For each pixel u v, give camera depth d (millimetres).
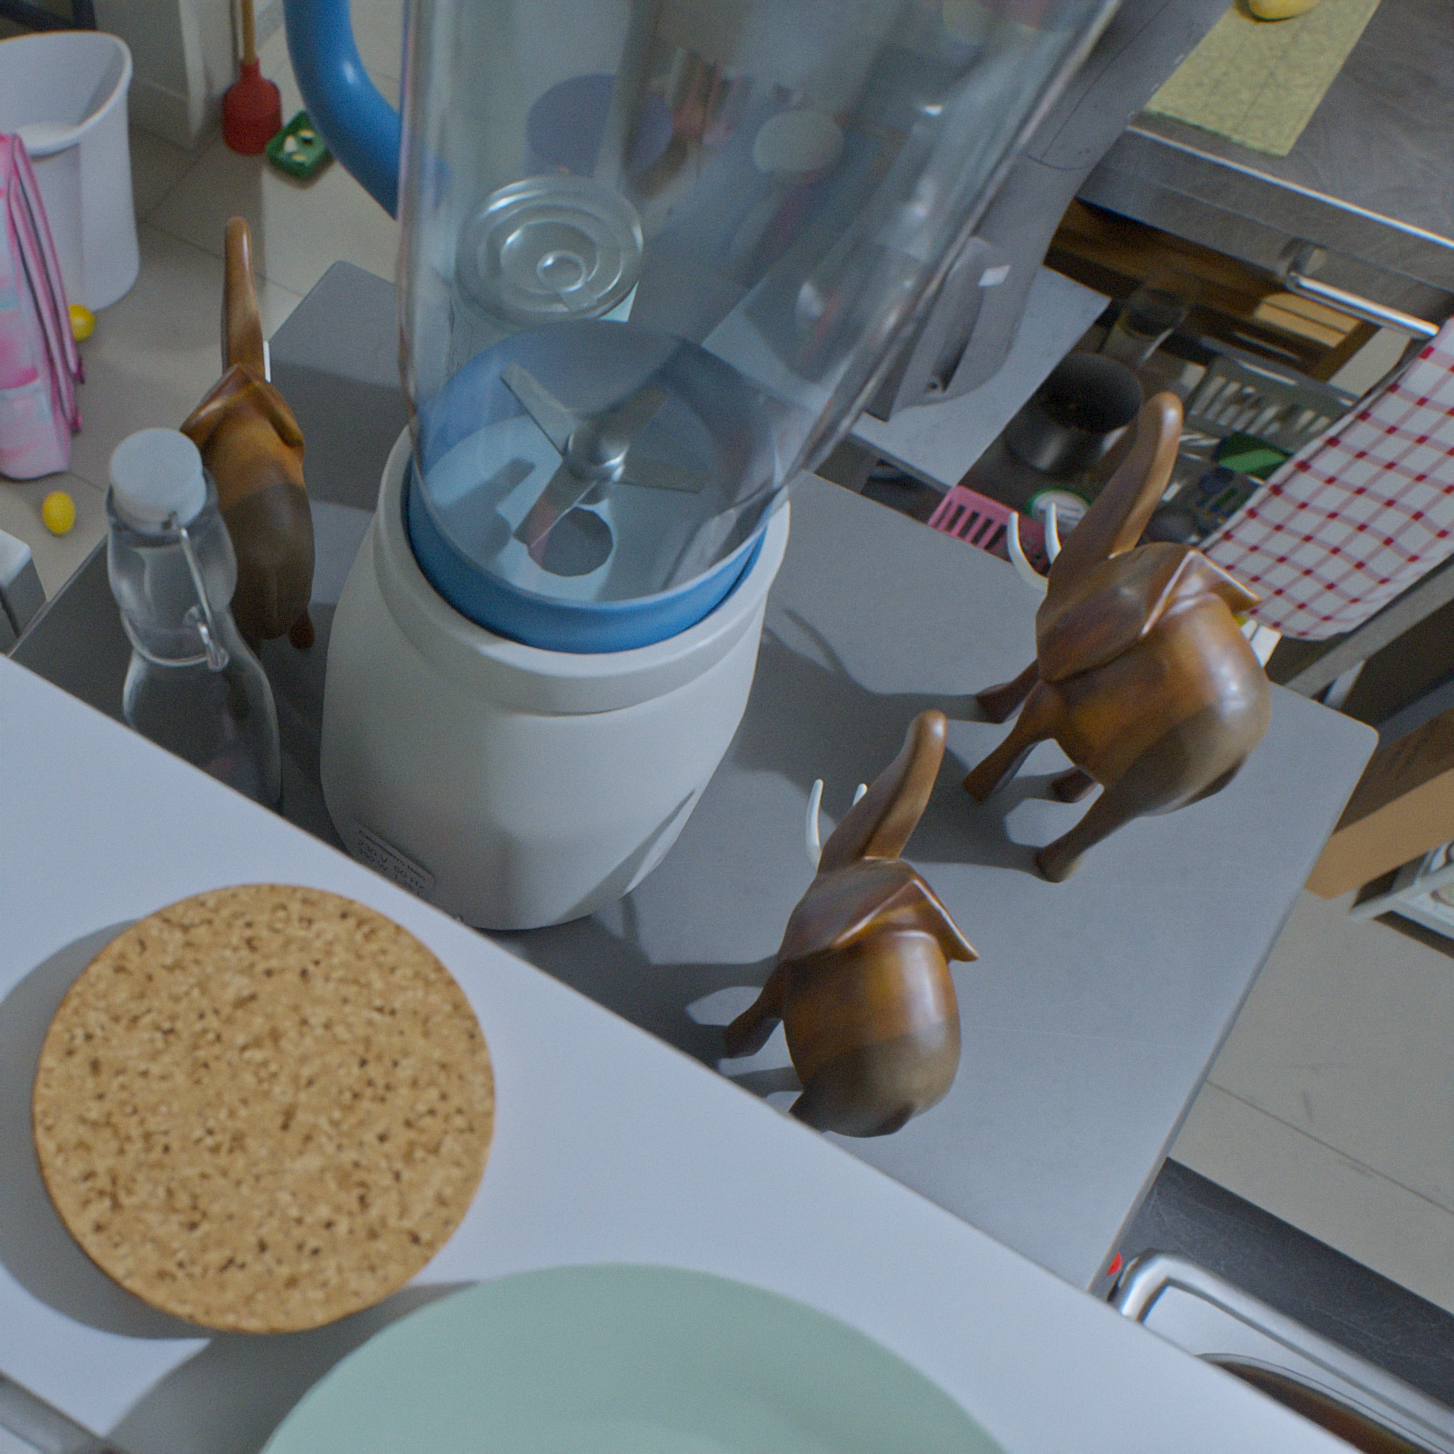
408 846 395
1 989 249
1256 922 422
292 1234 212
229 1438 220
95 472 2009
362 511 503
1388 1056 1569
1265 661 1574
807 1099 365
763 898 439
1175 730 358
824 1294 219
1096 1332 214
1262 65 1037
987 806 443
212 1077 222
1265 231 1054
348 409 519
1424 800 1443
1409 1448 667
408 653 329
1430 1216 1508
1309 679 1361
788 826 446
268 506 394
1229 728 351
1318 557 1195
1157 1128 404
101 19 2096
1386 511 1127
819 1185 225
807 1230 223
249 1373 223
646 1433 200
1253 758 440
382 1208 212
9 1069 244
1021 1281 217
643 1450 199
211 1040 224
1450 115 1010
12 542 599
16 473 1954
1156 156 1038
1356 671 1555
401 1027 222
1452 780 1401
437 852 387
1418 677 1722
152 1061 224
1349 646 1304
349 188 2153
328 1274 210
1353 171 1001
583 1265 196
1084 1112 408
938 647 464
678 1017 428
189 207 2169
